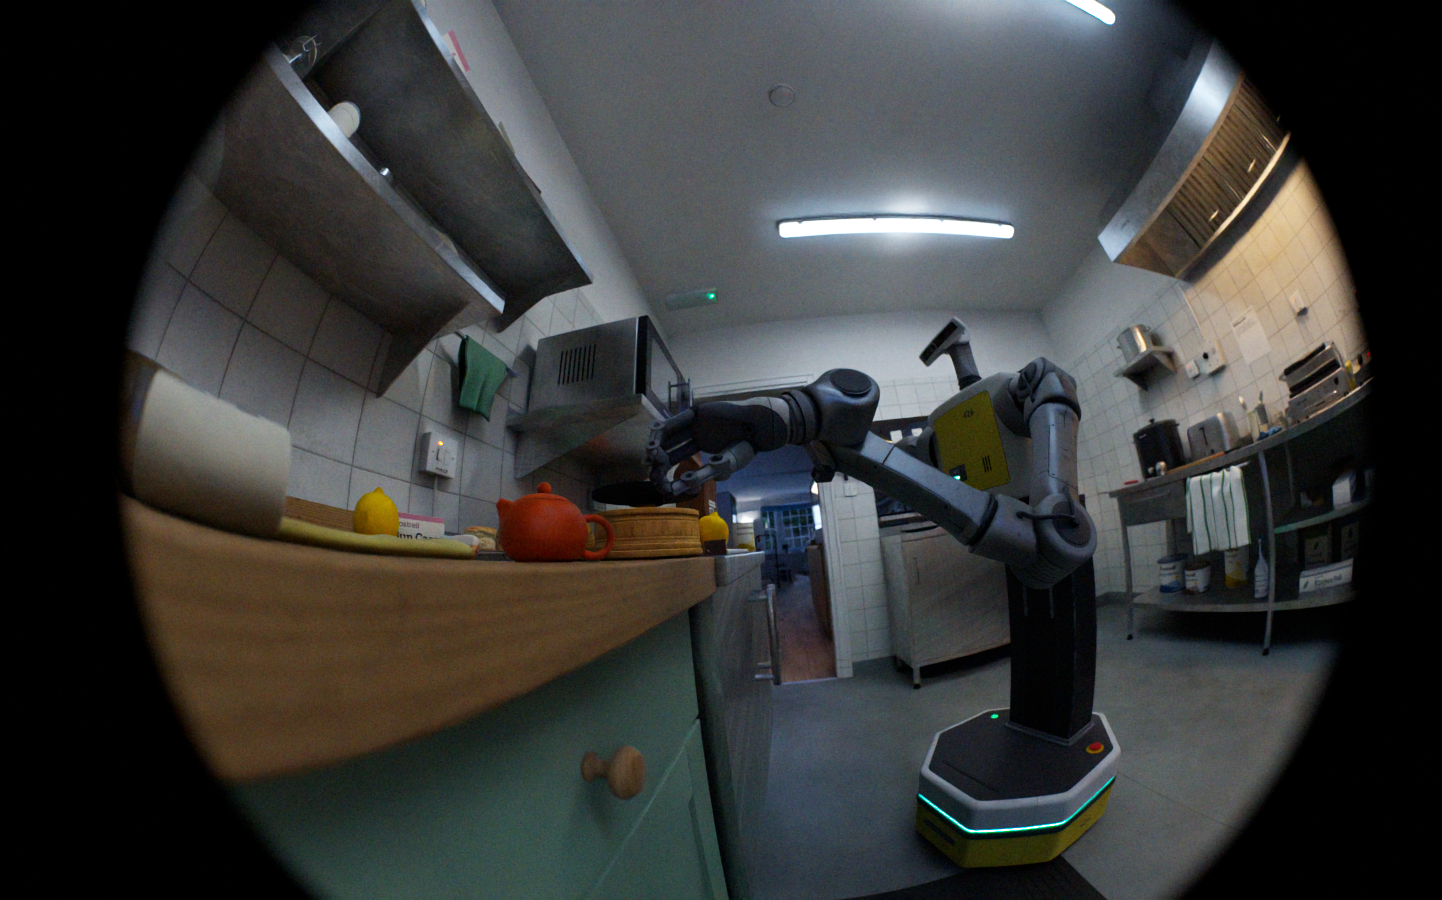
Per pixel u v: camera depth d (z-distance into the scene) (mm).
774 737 1402
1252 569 633
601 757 171
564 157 1205
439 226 619
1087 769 390
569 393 997
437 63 253
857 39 816
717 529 644
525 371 1033
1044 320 2592
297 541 89
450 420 710
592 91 973
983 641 1696
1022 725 679
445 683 64
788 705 1768
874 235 1949
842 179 1557
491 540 627
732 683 500
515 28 581
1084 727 530
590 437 945
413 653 57
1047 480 423
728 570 474
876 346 2677
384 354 512
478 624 82
